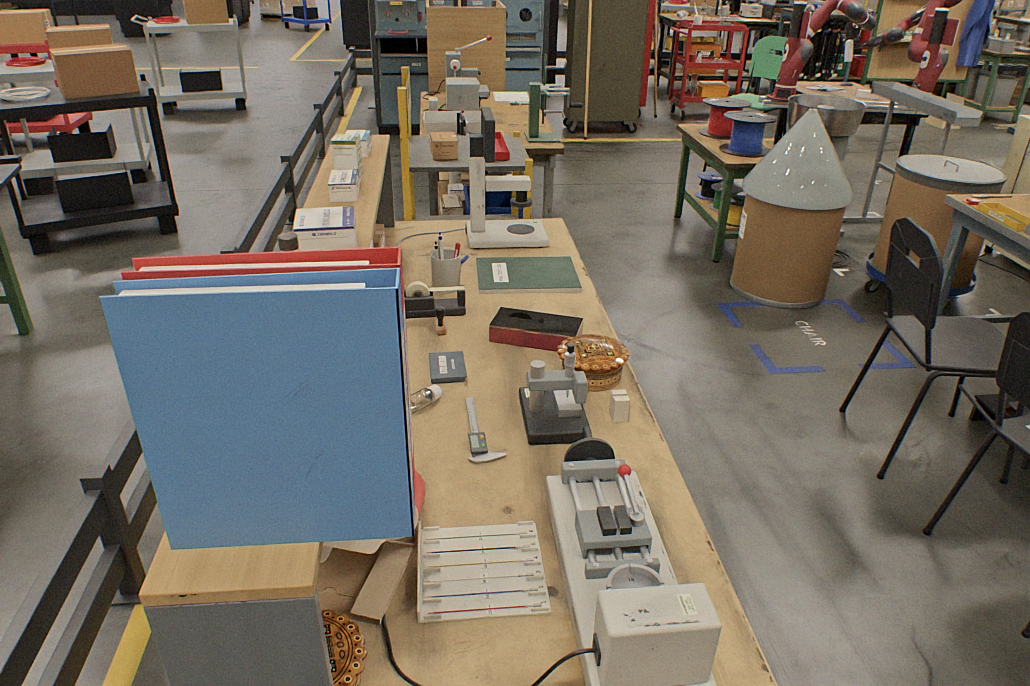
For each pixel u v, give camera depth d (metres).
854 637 2.081
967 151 6.946
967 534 2.449
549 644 1.034
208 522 0.759
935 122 7.836
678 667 0.902
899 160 3.872
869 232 4.948
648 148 6.714
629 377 1.656
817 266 3.812
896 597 2.210
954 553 2.371
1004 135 7.586
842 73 9.109
